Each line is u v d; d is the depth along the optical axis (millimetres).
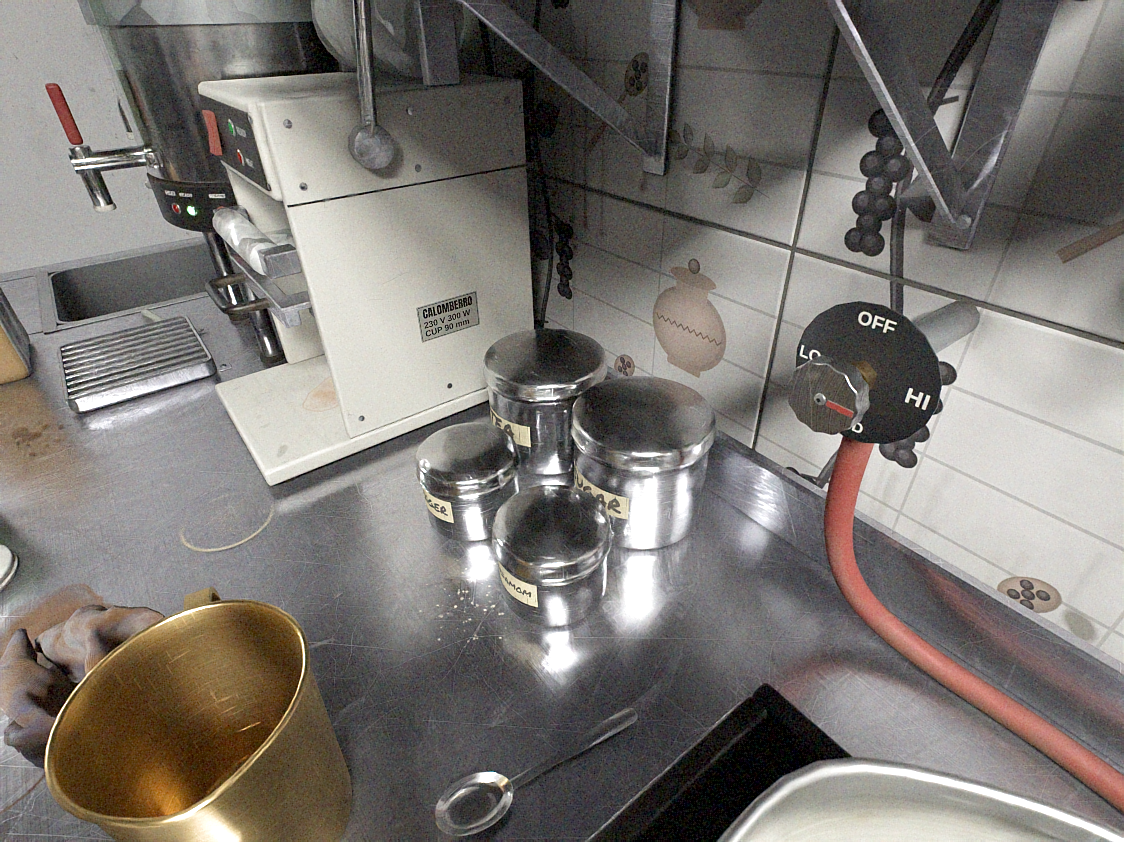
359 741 366
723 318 508
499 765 354
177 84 582
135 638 283
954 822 142
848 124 372
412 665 408
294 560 488
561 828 326
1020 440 359
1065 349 325
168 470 587
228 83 529
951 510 409
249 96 445
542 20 552
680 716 377
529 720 376
